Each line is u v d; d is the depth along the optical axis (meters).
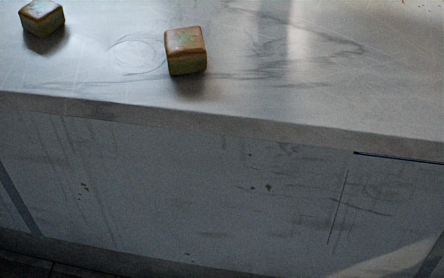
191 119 0.486
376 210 0.973
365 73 0.506
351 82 0.499
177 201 1.080
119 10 0.589
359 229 1.034
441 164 0.832
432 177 0.867
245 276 1.296
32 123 0.971
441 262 1.083
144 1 0.598
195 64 0.503
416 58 0.520
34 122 0.968
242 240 1.154
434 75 0.503
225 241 1.172
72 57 0.538
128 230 1.224
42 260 1.487
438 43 0.536
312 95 0.489
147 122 0.501
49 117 0.946
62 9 0.561
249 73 0.511
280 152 0.895
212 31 0.556
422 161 0.836
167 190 1.055
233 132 0.488
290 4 0.584
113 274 1.455
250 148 0.902
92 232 1.274
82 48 0.547
